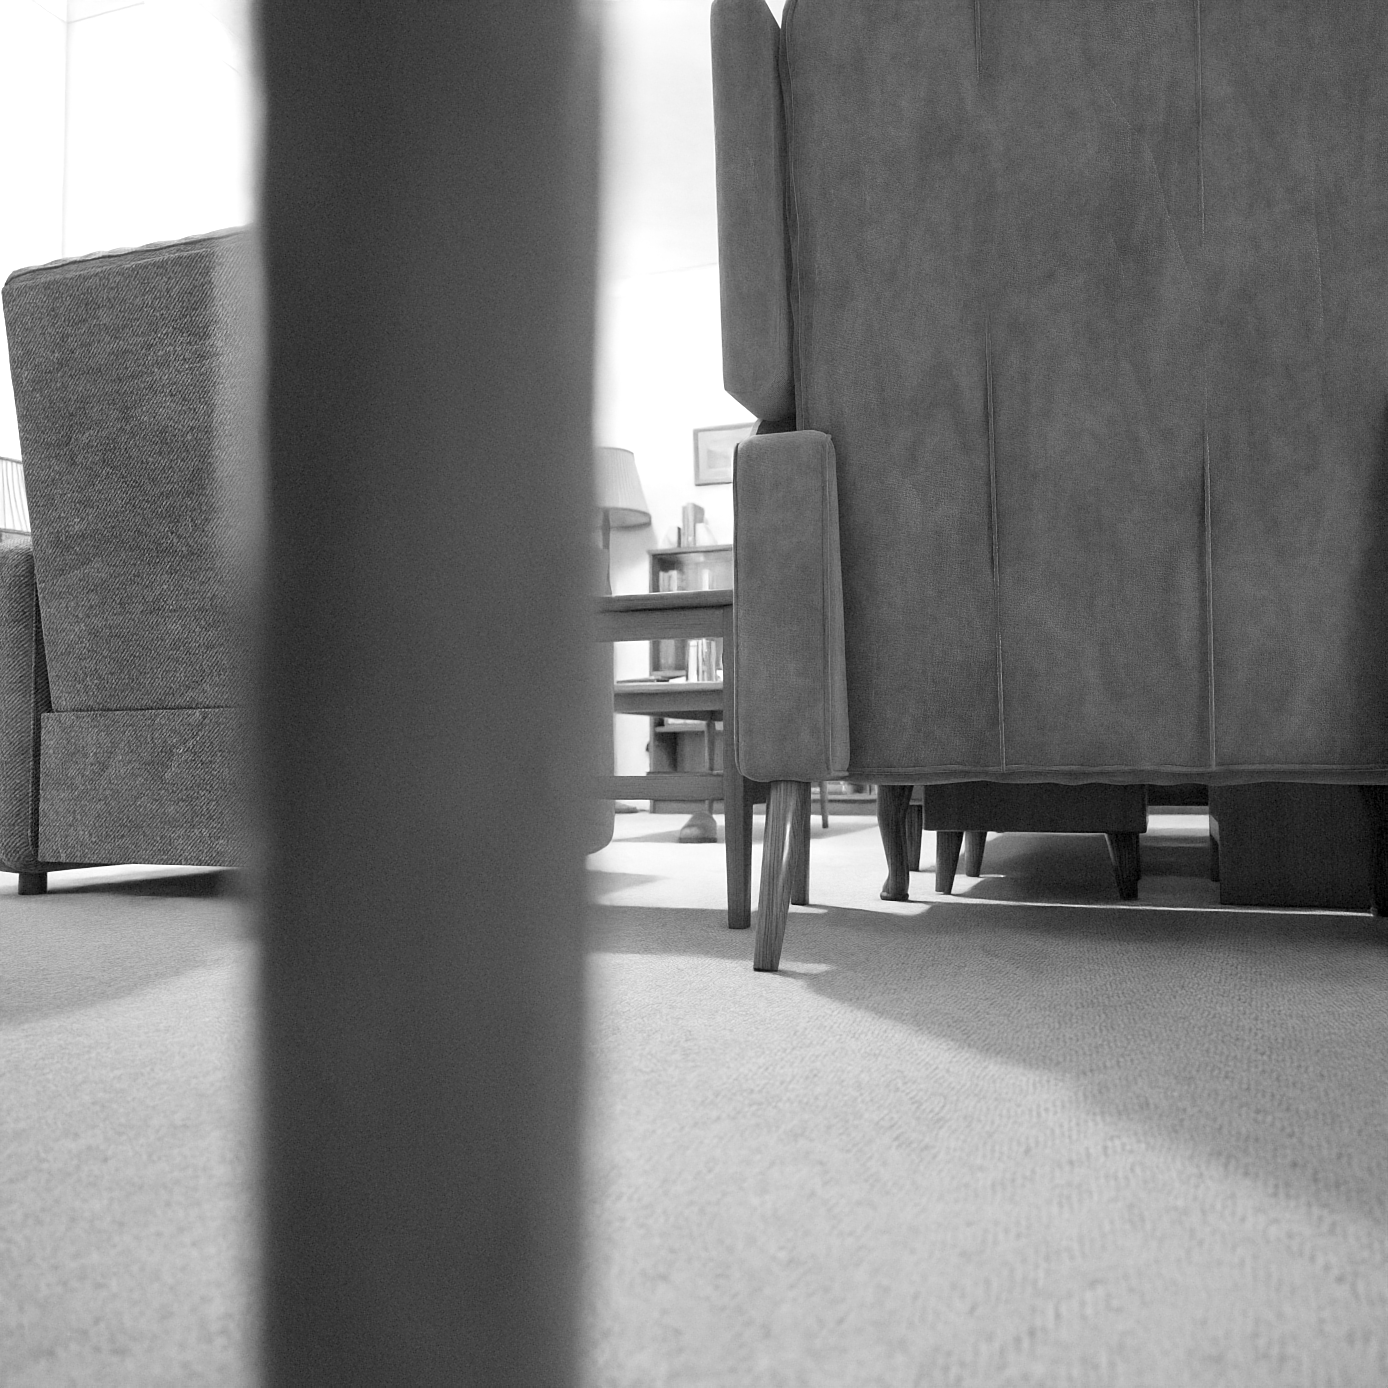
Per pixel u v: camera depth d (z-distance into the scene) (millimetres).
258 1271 102
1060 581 1259
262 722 103
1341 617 1180
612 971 1278
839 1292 497
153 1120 745
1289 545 1190
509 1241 100
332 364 100
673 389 5849
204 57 3882
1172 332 1197
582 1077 107
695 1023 1018
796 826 1310
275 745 102
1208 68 1171
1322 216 1149
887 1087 812
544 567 104
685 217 5253
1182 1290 497
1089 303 1220
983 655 1290
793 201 1335
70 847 2002
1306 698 1198
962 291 1261
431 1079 98
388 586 99
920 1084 820
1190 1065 867
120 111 3671
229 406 1844
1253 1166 649
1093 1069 857
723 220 1325
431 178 100
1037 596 1265
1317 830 1812
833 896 1999
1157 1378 426
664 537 5616
